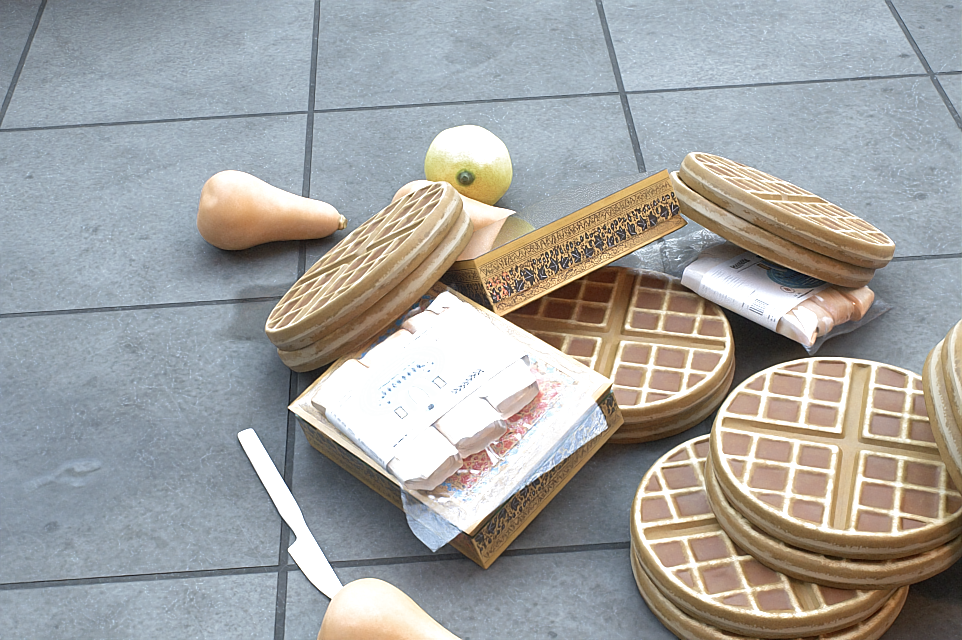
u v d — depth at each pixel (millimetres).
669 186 1184
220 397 1174
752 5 1655
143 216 1374
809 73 1534
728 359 1131
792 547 958
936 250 1291
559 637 977
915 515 946
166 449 1130
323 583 1017
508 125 1476
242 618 999
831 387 1045
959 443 927
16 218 1379
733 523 976
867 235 1200
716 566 969
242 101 1531
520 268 1123
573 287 1208
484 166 1300
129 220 1370
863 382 1052
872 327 1213
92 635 992
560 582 1014
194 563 1039
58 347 1230
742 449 1000
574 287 1208
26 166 1449
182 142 1473
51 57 1619
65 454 1130
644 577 990
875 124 1453
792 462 986
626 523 1054
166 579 1028
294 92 1541
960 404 925
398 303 1097
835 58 1557
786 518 948
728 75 1537
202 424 1150
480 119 1487
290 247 1328
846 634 947
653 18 1640
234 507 1080
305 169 1427
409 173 1415
